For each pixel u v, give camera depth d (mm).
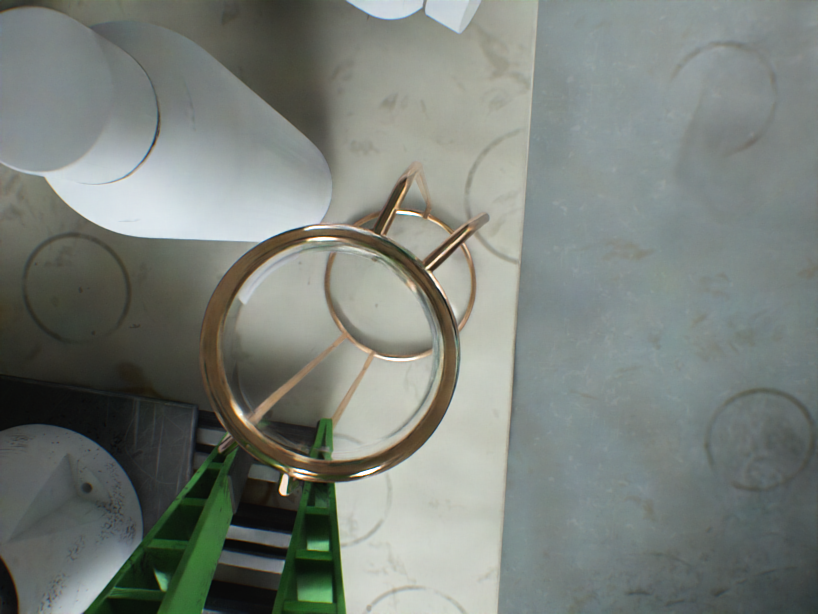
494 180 348
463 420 367
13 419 345
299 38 344
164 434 341
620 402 1103
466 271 356
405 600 384
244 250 362
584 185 1058
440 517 376
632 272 1072
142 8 347
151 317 370
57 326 375
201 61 174
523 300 1090
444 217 352
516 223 350
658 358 1089
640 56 1026
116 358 375
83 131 138
